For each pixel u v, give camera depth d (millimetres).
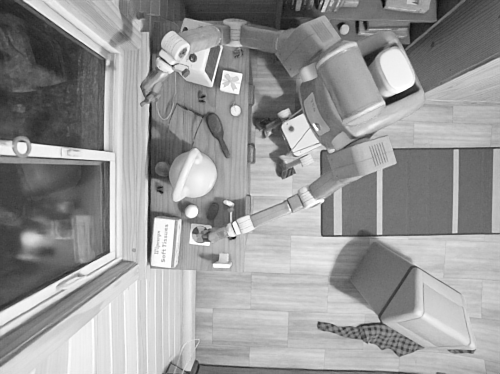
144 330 1453
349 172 974
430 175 2219
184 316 2157
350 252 2275
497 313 2252
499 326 2256
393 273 1782
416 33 1726
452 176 2212
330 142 1156
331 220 2266
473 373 2281
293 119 1908
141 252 1337
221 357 2358
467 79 1553
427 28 1606
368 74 723
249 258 2310
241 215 1429
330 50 719
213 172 1299
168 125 1400
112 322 1130
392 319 1569
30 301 809
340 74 721
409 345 2246
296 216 2279
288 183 2270
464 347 1448
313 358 2327
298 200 1295
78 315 886
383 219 2249
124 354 1233
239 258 1440
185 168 1152
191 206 1387
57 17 925
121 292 1172
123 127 1313
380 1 1526
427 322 1436
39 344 737
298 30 916
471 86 1673
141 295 1413
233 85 1362
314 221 2275
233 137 1413
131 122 1310
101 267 1175
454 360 2282
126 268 1255
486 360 2272
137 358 1373
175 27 1399
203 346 2359
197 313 2348
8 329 747
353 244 2272
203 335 2355
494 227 2217
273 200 2281
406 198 2234
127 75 1301
